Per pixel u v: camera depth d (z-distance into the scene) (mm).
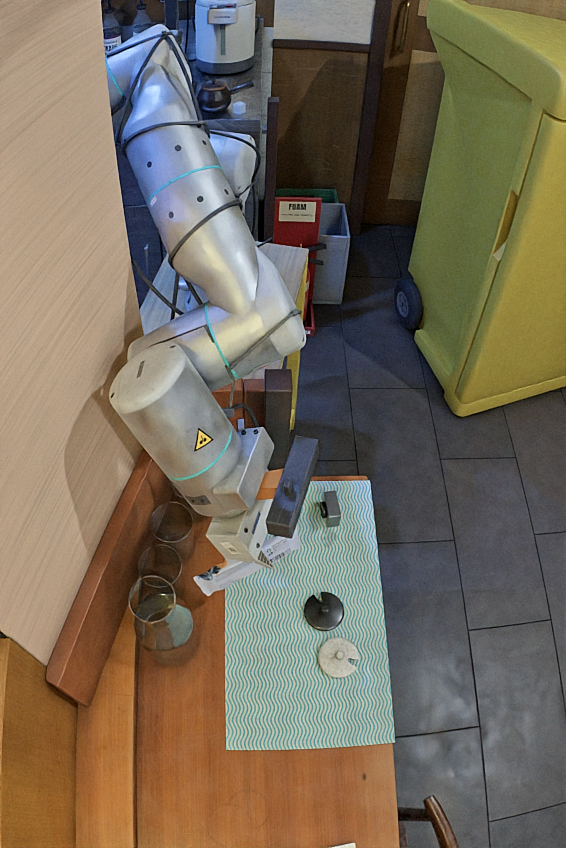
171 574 1009
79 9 416
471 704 1586
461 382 2054
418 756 1495
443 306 2111
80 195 548
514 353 1955
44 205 492
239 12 1629
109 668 877
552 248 1593
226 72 1803
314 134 2310
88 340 660
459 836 1351
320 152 2384
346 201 2595
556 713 1562
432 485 2006
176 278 757
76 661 756
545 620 1740
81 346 647
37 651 686
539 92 1239
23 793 561
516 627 1727
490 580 1817
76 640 746
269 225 1885
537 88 1240
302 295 1589
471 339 1920
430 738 1527
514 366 2020
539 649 1684
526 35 1277
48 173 480
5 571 579
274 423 1006
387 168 2541
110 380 748
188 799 791
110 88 660
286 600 996
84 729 814
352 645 947
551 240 1564
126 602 930
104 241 629
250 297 676
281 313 673
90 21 441
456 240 1905
